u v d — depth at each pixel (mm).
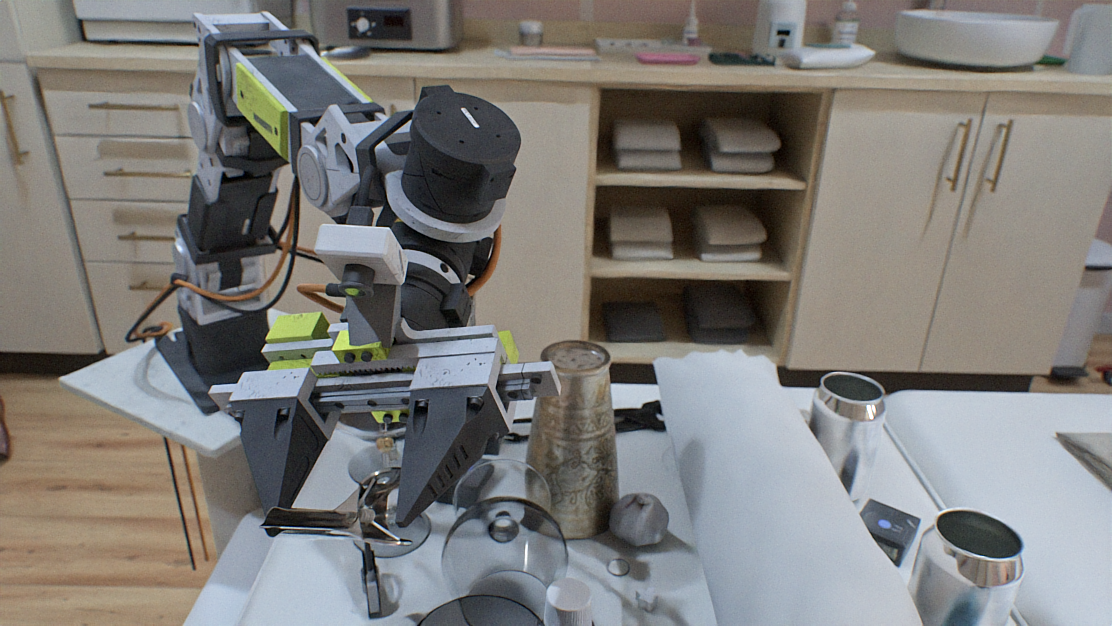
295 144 549
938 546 547
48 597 1432
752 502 566
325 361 425
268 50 1780
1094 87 1748
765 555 513
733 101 2236
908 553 693
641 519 670
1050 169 1848
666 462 806
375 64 1732
